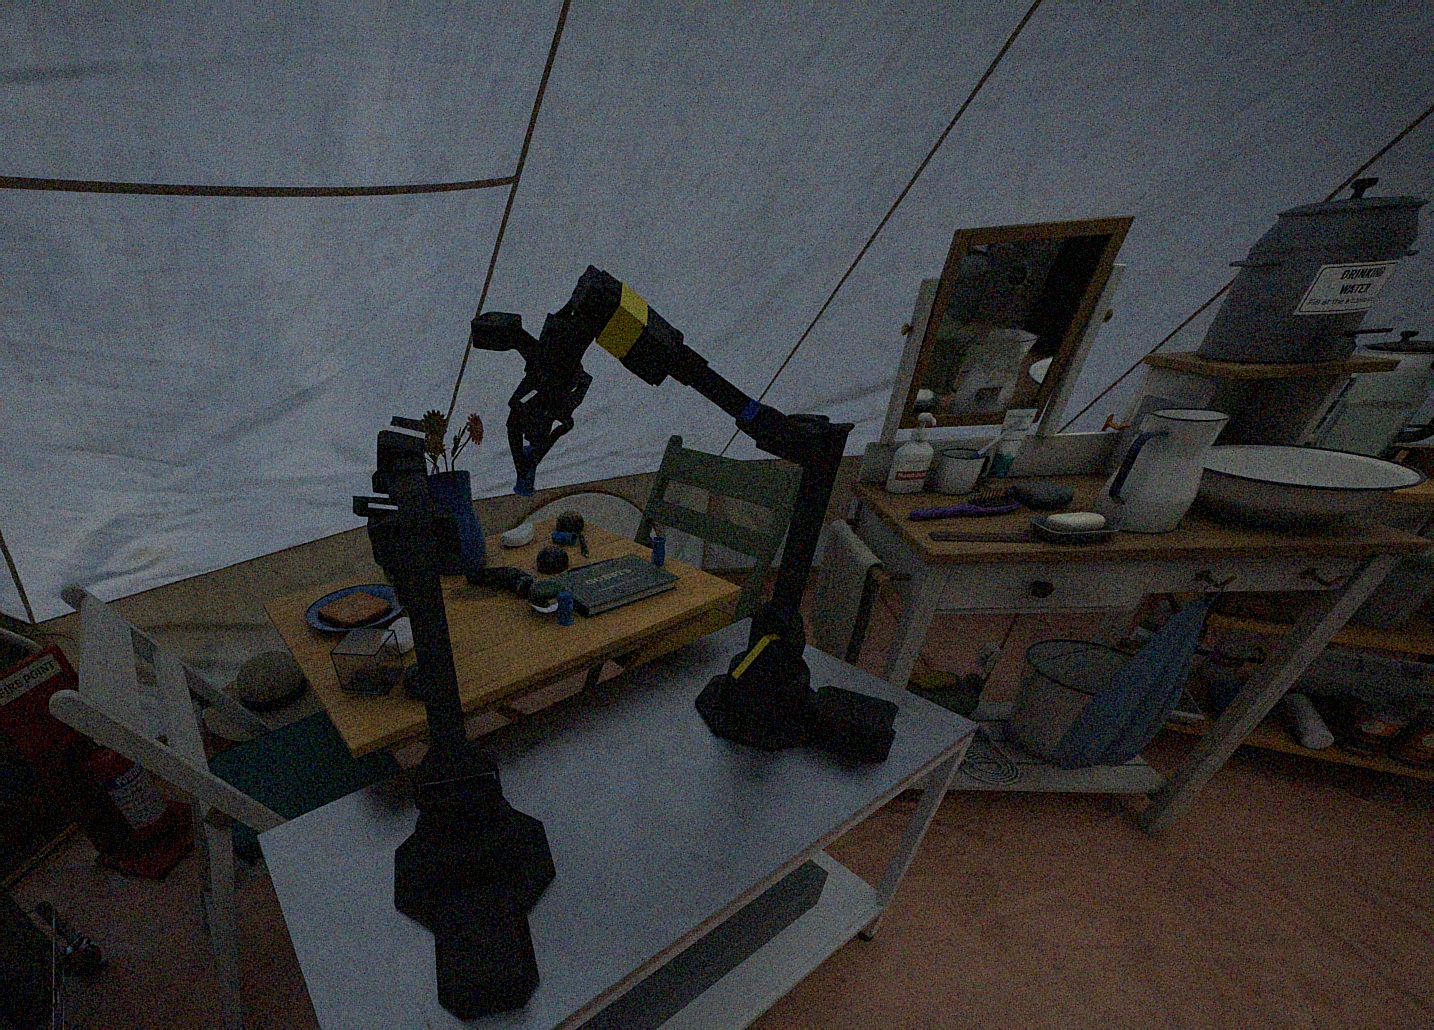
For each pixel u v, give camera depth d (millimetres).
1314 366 1037
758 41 813
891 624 2331
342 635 1101
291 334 991
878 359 1643
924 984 1199
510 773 904
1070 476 1357
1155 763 1641
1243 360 1087
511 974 590
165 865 1556
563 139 894
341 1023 615
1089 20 882
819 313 1496
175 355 921
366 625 1094
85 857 1628
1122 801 1540
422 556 637
